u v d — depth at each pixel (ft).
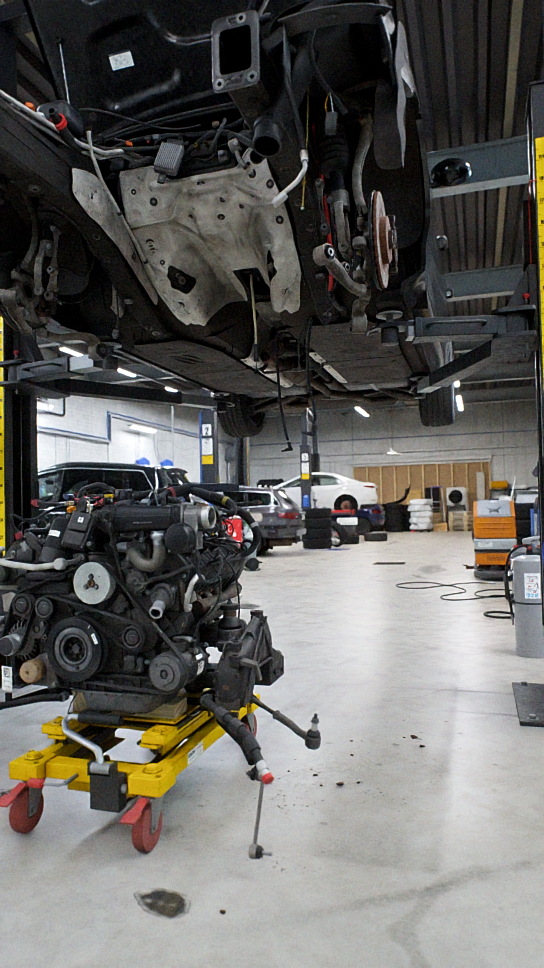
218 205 9.643
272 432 95.244
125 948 4.668
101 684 6.501
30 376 12.084
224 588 8.023
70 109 8.447
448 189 24.012
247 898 5.240
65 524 6.808
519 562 13.422
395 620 18.032
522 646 13.374
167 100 10.405
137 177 9.625
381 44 6.328
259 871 5.628
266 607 20.954
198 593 7.081
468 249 35.062
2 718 10.034
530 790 7.114
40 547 6.978
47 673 6.755
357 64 7.130
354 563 37.090
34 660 6.688
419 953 4.552
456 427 87.471
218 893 5.317
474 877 5.469
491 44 19.520
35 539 7.023
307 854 5.890
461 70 20.656
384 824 6.418
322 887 5.371
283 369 13.838
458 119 22.881
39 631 6.829
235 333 12.063
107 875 5.616
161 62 10.153
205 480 41.283
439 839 6.106
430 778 7.483
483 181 23.480
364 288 7.718
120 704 6.608
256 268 11.085
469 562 36.158
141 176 9.610
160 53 10.080
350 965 4.446
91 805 6.137
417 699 10.572
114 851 6.012
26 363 12.274
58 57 10.275
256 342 11.337
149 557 6.513
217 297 11.092
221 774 7.722
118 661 6.636
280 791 7.221
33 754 6.528
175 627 6.559
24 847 6.119
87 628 6.482
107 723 6.492
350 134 9.009
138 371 57.392
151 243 9.993
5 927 4.935
